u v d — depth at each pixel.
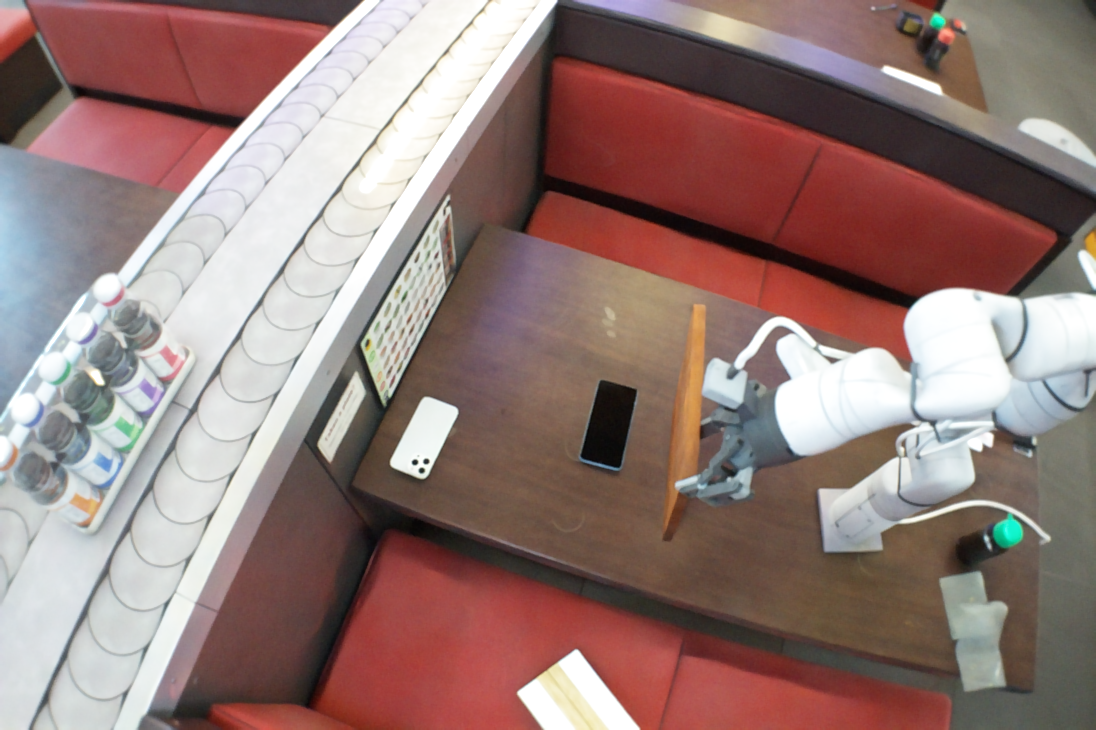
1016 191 1.276
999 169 1.250
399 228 0.943
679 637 1.251
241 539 0.734
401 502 1.056
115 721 0.577
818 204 1.497
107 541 0.673
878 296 1.760
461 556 1.308
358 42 1.186
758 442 0.596
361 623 1.208
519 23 1.253
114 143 1.814
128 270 0.869
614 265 1.340
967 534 1.102
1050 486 1.986
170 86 1.724
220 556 0.691
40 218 1.295
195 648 0.674
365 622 1.209
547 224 1.750
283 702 1.046
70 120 1.866
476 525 1.049
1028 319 0.442
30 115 2.500
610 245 1.732
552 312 1.268
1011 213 1.323
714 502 0.647
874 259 1.577
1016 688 0.959
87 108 1.901
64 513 0.623
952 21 2.122
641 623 1.261
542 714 1.020
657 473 1.121
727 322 1.293
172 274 0.876
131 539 0.684
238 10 1.452
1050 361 0.439
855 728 1.164
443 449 1.109
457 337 1.223
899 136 1.292
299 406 0.799
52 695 0.576
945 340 0.443
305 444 0.877
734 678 1.209
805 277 1.745
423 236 1.045
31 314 1.163
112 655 0.612
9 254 1.236
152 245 0.895
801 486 1.129
